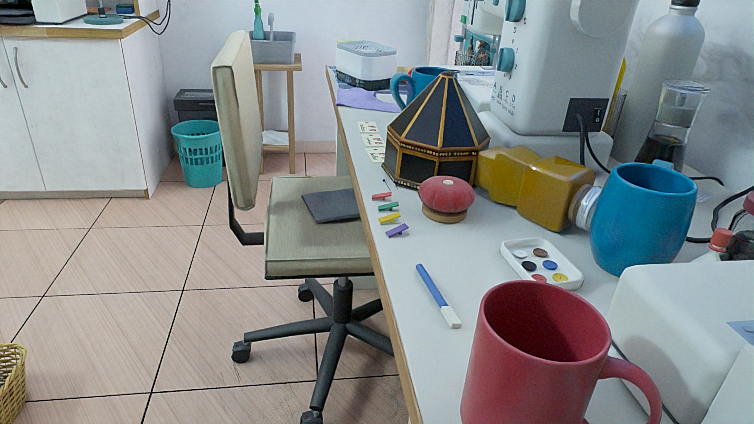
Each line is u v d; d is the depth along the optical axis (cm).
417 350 42.0
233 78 86.5
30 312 153.3
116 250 185.1
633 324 37.0
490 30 93.1
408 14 252.6
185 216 209.9
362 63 109.6
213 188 234.4
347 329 136.6
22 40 182.7
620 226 49.6
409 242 57.1
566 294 34.3
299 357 142.7
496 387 30.9
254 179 101.0
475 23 92.6
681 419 32.7
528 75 68.0
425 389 38.3
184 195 226.6
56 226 197.6
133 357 139.4
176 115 260.3
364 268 105.6
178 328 150.6
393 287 49.5
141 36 214.4
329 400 129.9
